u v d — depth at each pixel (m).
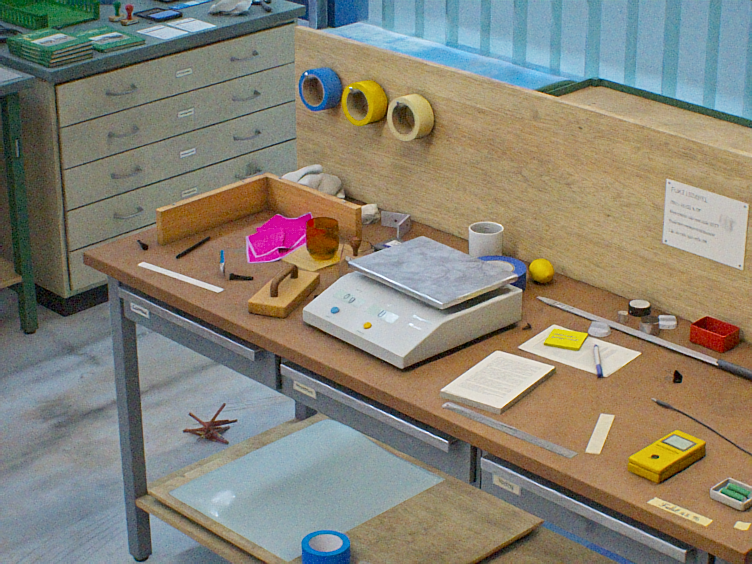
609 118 3.825
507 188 4.111
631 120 3.791
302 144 4.595
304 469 4.489
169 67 5.859
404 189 4.366
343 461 4.542
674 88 7.910
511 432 3.374
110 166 5.803
